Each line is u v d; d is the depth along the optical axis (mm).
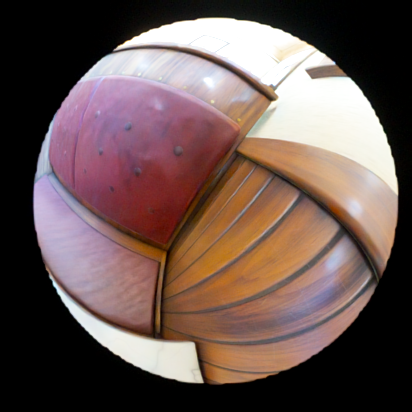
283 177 147
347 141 54
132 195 276
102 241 281
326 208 76
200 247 266
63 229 124
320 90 80
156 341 50
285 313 54
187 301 191
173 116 193
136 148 214
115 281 215
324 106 82
